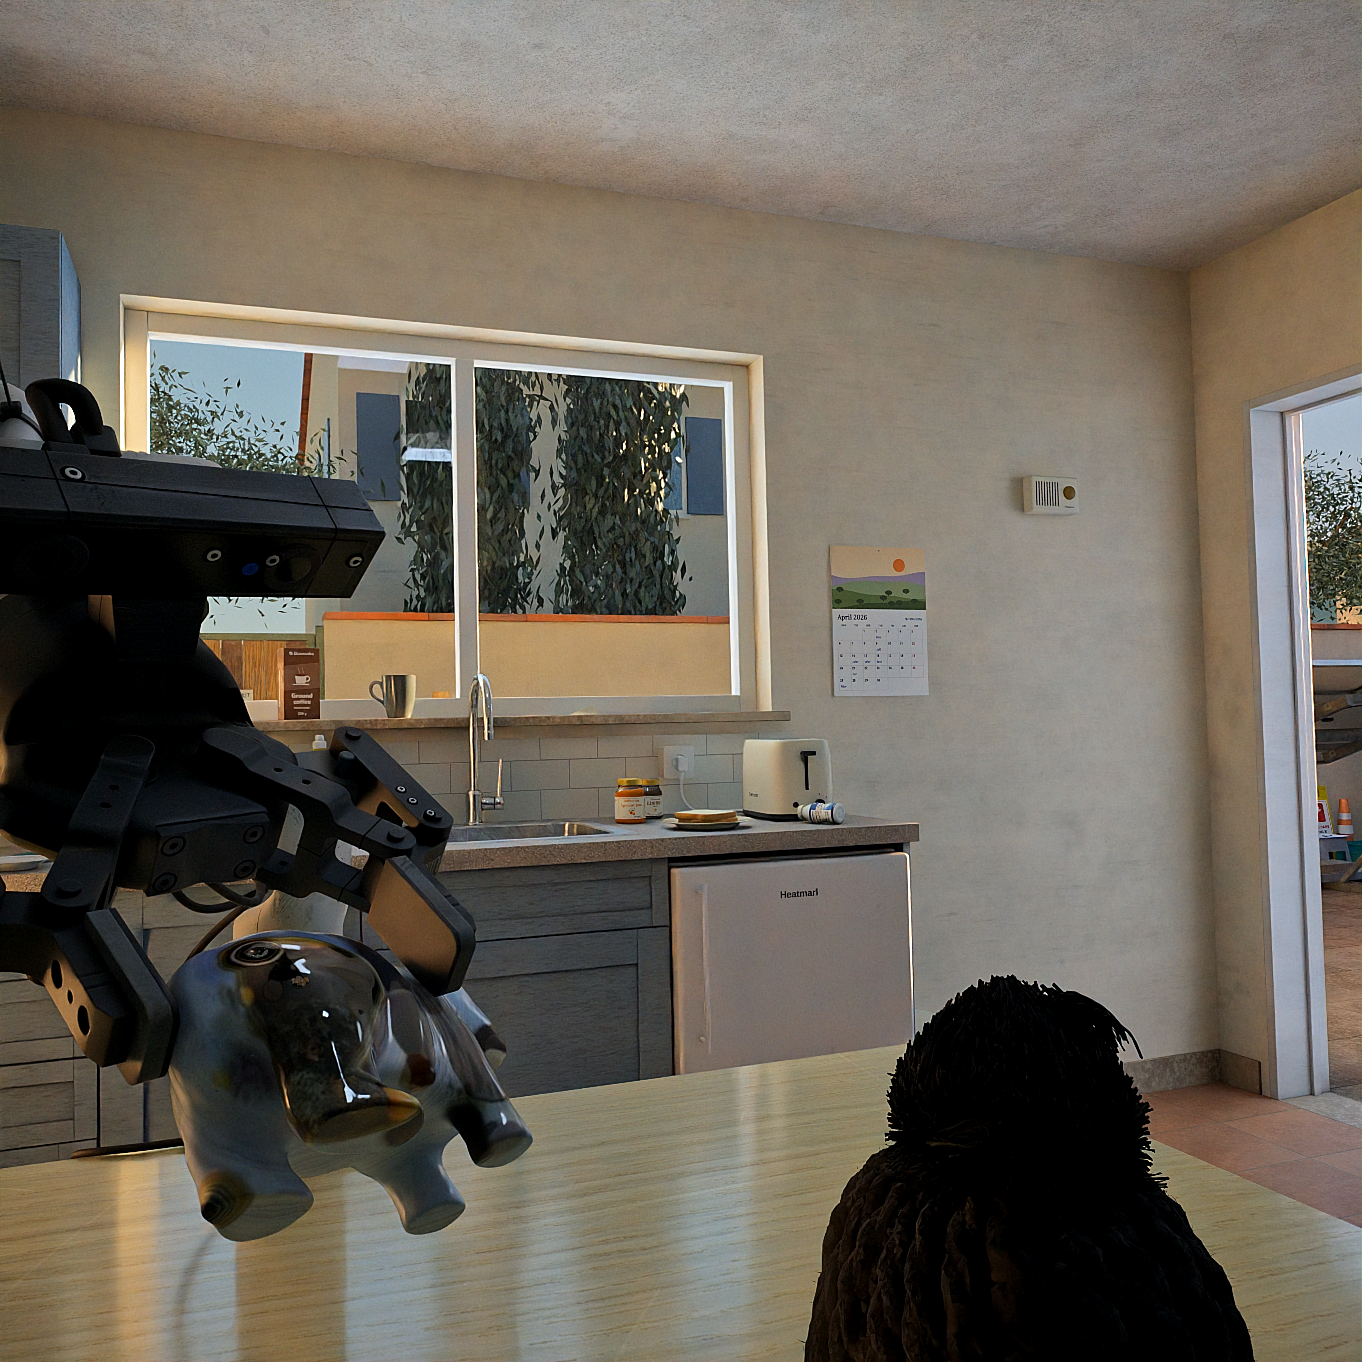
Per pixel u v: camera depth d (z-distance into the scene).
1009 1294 0.343
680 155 2.955
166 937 2.152
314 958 0.284
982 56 2.544
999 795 3.476
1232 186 3.198
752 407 3.340
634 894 2.461
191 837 0.320
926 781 3.393
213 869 0.332
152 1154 1.052
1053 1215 0.358
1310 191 3.239
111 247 2.715
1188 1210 0.884
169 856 0.317
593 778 3.045
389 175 2.941
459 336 3.063
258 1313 0.758
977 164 3.038
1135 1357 0.333
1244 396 3.603
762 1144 1.043
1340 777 9.541
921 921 3.367
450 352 3.075
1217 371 3.702
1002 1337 0.341
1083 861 3.568
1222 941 3.700
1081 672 3.596
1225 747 3.683
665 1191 0.942
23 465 0.302
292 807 1.012
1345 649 9.621
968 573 3.473
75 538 0.305
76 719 0.338
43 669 0.332
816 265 3.344
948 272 3.495
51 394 0.342
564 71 2.566
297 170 2.865
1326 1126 3.274
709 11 2.362
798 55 2.525
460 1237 0.865
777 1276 0.793
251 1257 0.840
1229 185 3.191
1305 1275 0.778
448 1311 0.755
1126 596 3.667
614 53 2.502
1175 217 3.389
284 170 2.855
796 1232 0.861
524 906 2.380
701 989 2.451
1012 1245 0.349
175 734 0.355
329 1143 0.254
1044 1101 0.365
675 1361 0.689
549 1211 0.908
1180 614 3.737
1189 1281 0.350
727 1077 1.244
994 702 3.484
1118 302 3.707
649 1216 0.895
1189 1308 0.345
